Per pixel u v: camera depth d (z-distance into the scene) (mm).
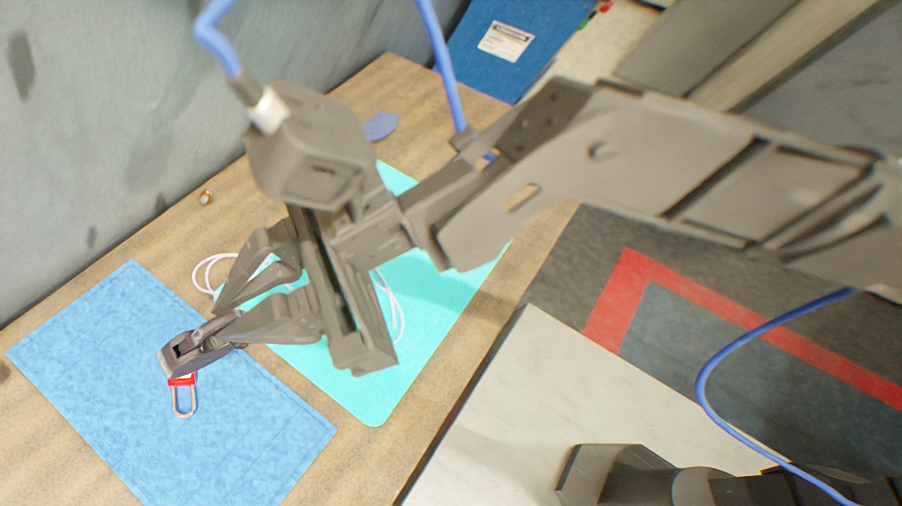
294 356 532
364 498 450
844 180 144
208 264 607
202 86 538
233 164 722
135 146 517
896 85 1377
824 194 148
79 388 499
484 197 170
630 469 491
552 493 483
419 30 1047
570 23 1030
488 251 184
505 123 190
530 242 651
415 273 608
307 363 527
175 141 574
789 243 157
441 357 541
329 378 517
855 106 1454
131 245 621
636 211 162
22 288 534
